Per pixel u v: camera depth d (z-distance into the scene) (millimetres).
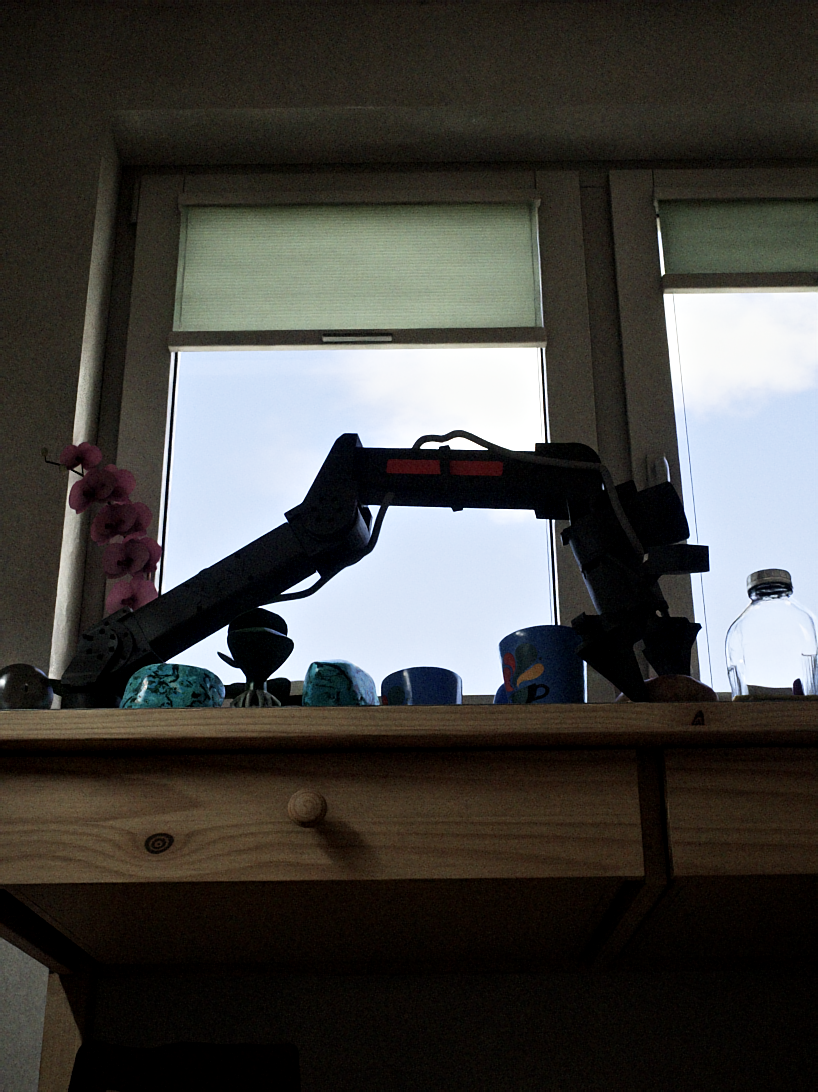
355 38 2425
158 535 2170
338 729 1283
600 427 2267
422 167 2481
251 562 1492
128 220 2436
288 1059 1522
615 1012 1772
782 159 2485
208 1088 1492
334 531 1473
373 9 2452
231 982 1788
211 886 1318
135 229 2428
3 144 2334
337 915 1452
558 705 1292
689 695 1368
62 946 1655
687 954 1698
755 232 2381
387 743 1299
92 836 1278
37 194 2292
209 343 2285
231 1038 1761
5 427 2116
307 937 1565
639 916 1421
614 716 1287
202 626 1492
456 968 1735
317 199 2402
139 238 2395
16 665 1349
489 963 1737
